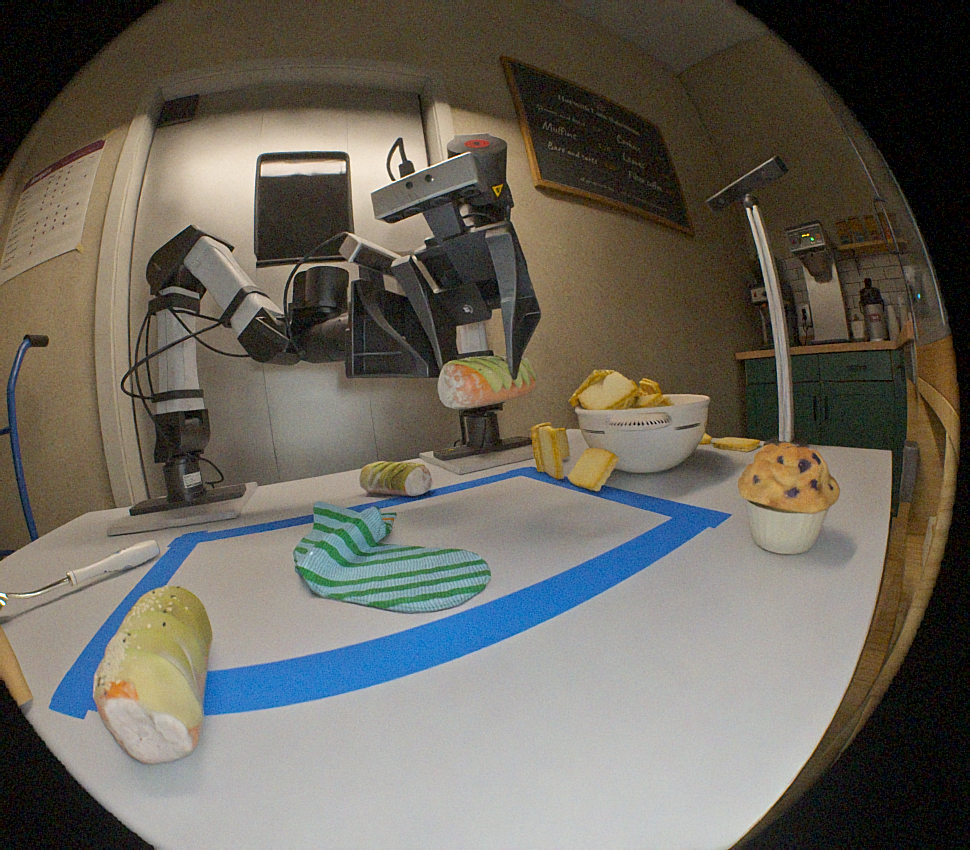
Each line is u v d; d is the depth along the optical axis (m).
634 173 1.268
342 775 0.086
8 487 0.486
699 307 1.471
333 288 0.401
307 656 0.156
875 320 0.918
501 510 0.361
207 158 0.732
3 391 0.474
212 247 0.409
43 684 0.070
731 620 0.128
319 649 0.163
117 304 0.642
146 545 0.275
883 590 0.447
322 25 0.734
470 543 0.288
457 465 0.565
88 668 0.107
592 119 1.175
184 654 0.108
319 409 0.913
